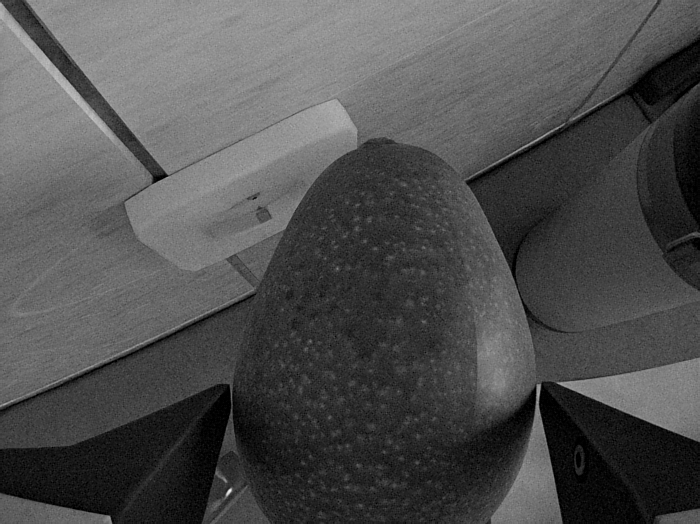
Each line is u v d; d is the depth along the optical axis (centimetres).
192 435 10.2
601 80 36.5
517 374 10.8
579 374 36.5
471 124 30.1
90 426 38.4
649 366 35.9
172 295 31.8
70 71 12.7
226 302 40.2
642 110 43.5
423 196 12.5
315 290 11.5
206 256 24.2
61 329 28.3
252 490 11.4
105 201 18.4
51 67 12.2
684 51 41.5
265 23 14.2
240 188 19.4
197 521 10.0
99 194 17.8
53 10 10.6
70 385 39.6
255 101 17.3
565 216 29.7
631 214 21.6
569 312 31.5
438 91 23.6
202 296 35.1
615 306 26.6
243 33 14.1
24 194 15.7
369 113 22.2
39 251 19.3
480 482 10.0
